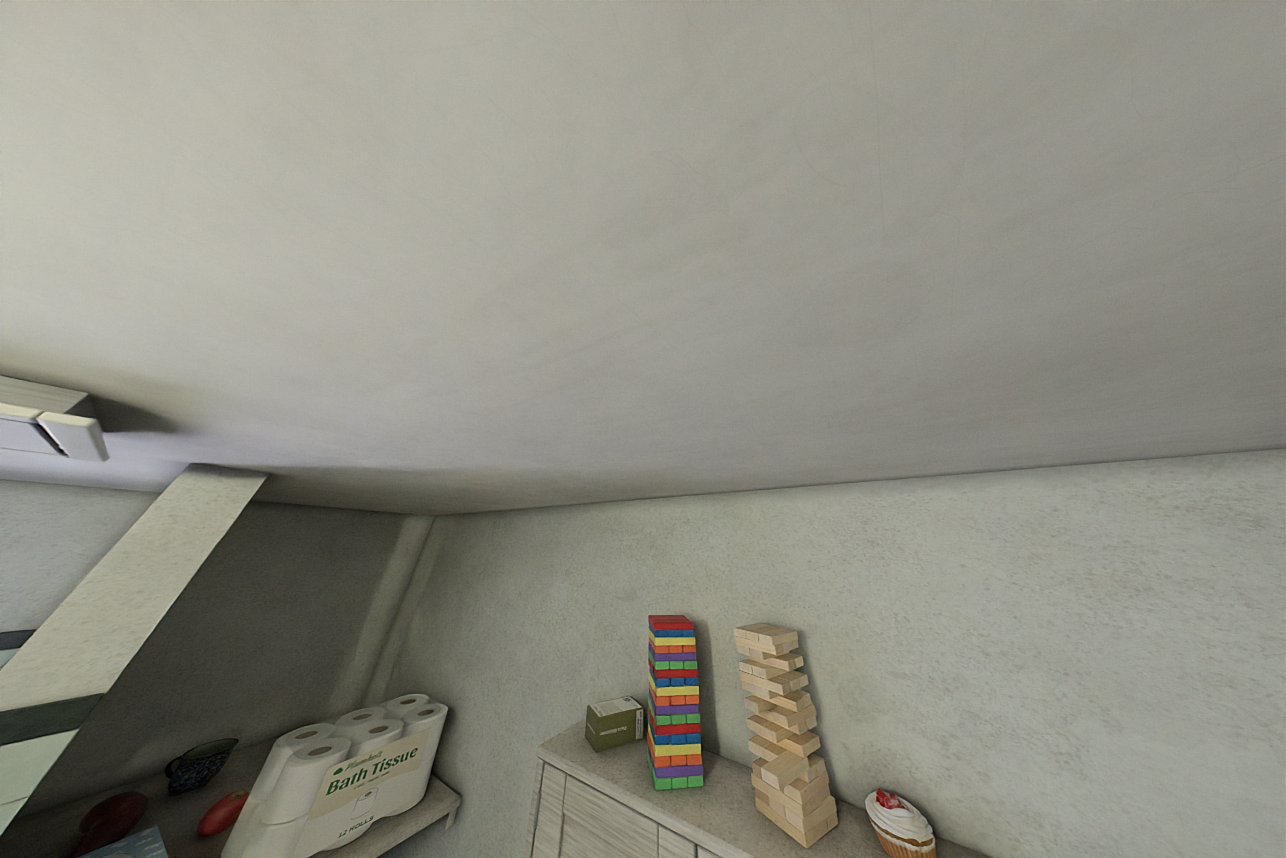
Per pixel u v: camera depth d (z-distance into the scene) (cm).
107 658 45.6
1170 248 14.2
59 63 9.2
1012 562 47.1
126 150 11.3
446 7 8.2
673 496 83.7
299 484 76.0
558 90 9.6
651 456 47.6
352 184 12.2
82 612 45.1
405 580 136.4
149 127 10.6
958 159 11.1
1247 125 10.1
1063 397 27.7
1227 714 33.9
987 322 18.9
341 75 9.4
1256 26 8.2
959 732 42.5
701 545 74.1
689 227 13.6
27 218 13.7
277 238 14.4
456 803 74.5
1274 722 32.4
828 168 11.4
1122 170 11.3
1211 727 34.0
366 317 19.4
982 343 20.8
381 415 34.2
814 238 14.0
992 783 39.4
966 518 52.0
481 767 77.5
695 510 79.3
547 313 18.8
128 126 10.6
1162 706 35.9
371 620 123.7
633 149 11.0
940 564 51.1
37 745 40.3
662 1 8.0
